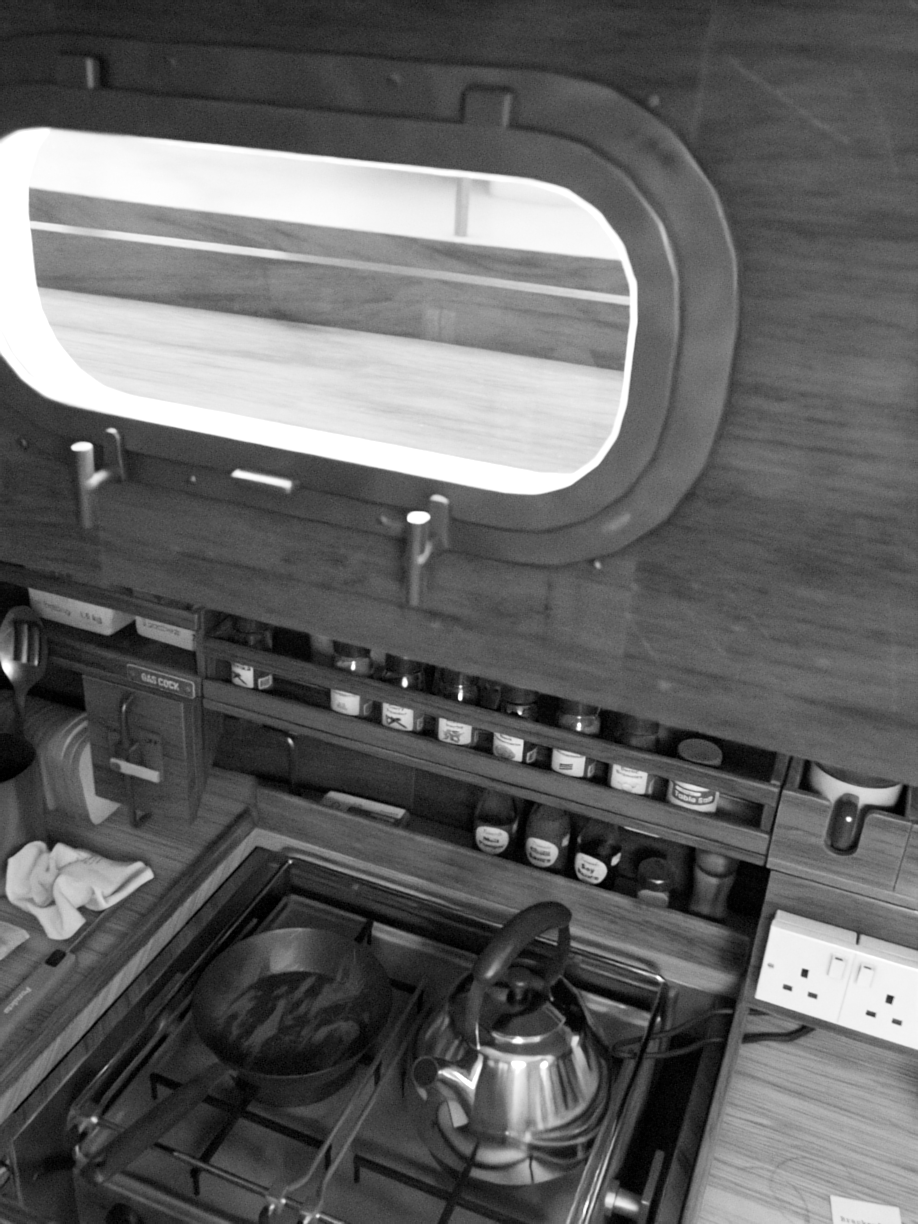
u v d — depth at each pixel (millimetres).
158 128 599
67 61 604
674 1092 1479
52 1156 1124
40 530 767
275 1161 1081
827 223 516
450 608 674
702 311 546
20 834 1280
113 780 1325
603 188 528
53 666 1567
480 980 990
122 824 1425
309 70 570
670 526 602
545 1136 1017
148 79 605
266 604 724
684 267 541
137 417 682
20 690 1285
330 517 672
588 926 1298
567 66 530
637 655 640
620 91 523
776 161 514
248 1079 1101
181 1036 1201
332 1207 1043
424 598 678
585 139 535
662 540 607
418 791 1463
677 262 531
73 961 1195
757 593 599
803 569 584
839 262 521
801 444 560
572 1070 1031
